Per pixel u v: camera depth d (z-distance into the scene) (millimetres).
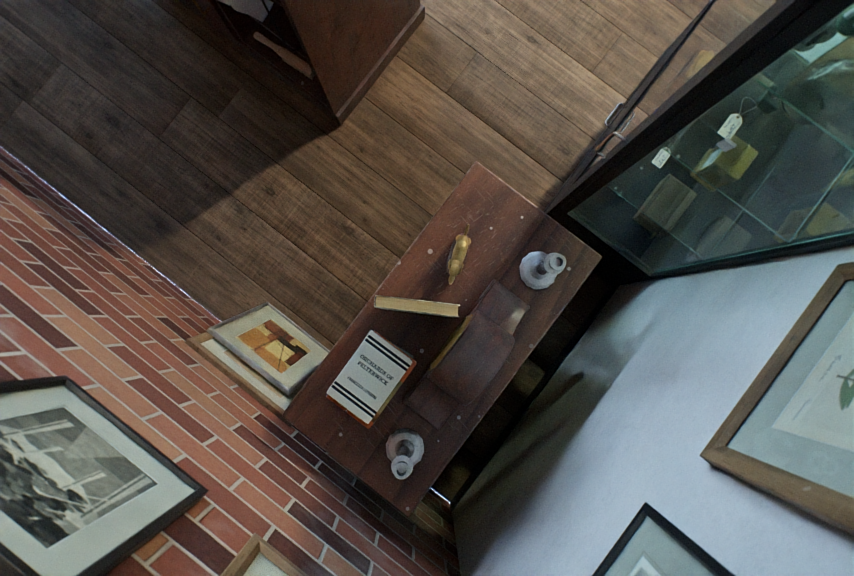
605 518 1112
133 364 1337
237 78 2313
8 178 1981
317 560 1123
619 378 1537
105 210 2285
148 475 958
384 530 1504
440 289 1465
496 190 1479
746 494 813
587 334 2110
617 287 2166
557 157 2294
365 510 1536
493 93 2309
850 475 652
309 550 1136
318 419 1448
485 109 2305
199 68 2316
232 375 1720
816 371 833
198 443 1212
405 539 1551
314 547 1161
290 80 2221
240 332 1951
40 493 738
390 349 1378
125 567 756
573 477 1372
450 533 1879
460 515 1994
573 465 1420
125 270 1974
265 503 1182
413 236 2278
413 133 2300
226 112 2306
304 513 1266
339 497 1490
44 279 1418
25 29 2325
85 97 2310
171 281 2269
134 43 2322
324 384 1452
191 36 2323
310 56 1719
